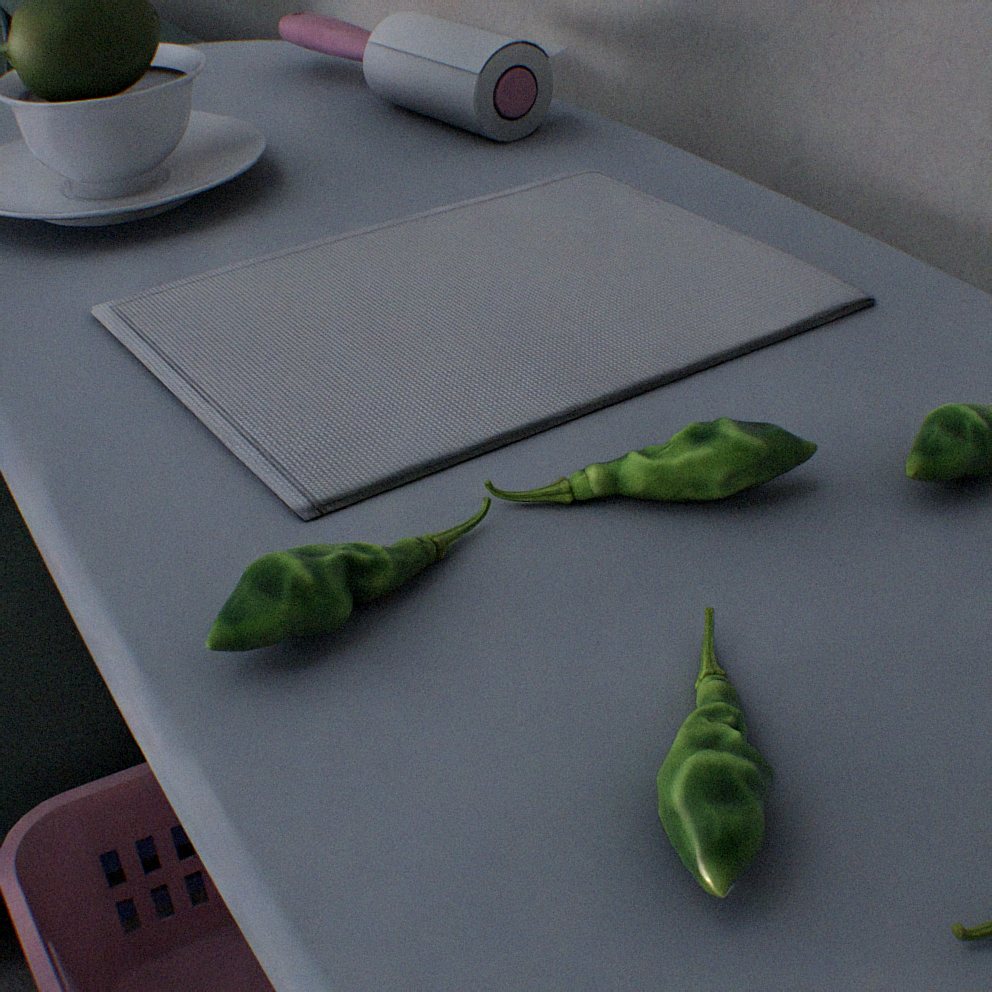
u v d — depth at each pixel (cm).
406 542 36.4
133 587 36.8
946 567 36.7
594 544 38.1
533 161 65.3
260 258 54.8
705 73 73.4
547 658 34.0
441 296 51.1
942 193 60.9
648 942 26.3
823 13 63.8
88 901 121.2
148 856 123.9
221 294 51.9
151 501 40.4
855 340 48.4
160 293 52.3
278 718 32.2
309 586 33.3
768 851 28.3
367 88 77.1
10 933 134.0
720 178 62.9
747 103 71.1
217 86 78.9
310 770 30.7
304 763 30.9
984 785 29.6
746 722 31.7
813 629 34.6
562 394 44.6
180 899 127.3
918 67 59.6
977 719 31.5
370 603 36.0
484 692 32.9
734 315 49.4
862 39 62.1
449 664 33.8
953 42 57.3
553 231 56.4
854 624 34.7
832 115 65.7
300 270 53.6
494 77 65.4
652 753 31.0
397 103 72.0
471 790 30.1
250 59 84.1
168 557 38.0
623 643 34.4
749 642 34.3
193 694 33.0
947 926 26.3
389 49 69.9
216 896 129.4
